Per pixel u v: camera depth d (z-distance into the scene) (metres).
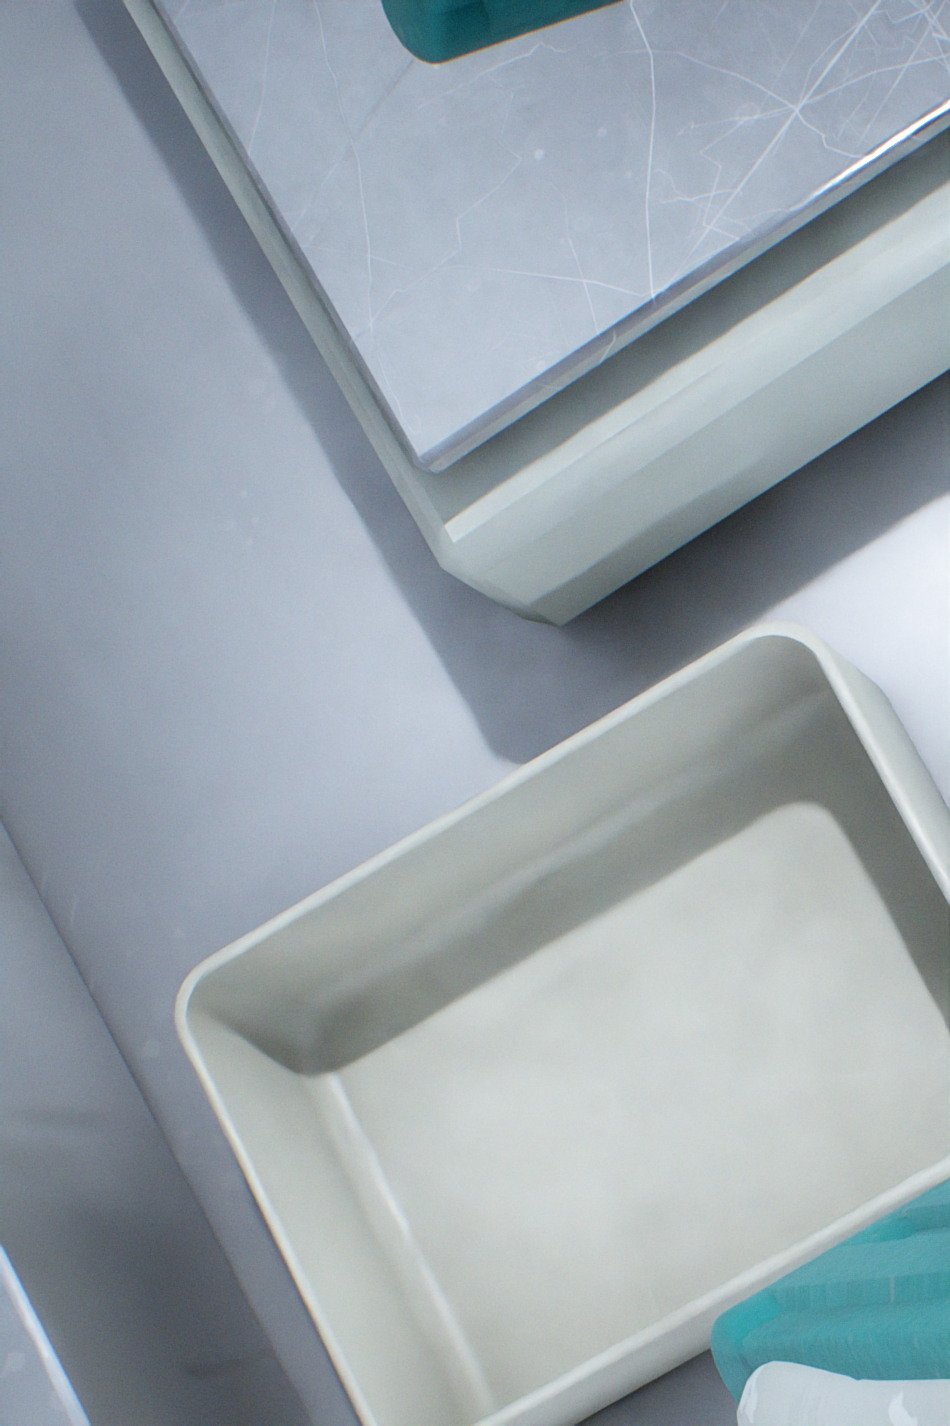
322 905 0.567
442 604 0.621
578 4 0.100
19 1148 0.561
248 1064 0.589
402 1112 0.609
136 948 0.630
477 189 0.545
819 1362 0.088
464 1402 0.596
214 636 0.633
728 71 0.535
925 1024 0.584
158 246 0.645
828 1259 0.095
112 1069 0.618
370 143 0.551
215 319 0.640
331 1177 0.597
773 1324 0.092
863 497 0.601
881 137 0.527
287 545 0.631
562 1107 0.601
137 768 0.634
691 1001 0.596
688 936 0.598
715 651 0.552
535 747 0.613
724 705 0.574
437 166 0.547
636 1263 0.594
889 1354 0.083
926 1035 0.584
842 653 0.599
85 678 0.639
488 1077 0.605
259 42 0.558
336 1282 0.571
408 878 0.577
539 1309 0.598
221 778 0.629
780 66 0.533
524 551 0.561
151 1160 0.610
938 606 0.595
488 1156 0.604
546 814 0.582
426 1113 0.608
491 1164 0.603
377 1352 0.572
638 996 0.599
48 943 0.625
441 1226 0.605
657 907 0.600
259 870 0.625
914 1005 0.585
